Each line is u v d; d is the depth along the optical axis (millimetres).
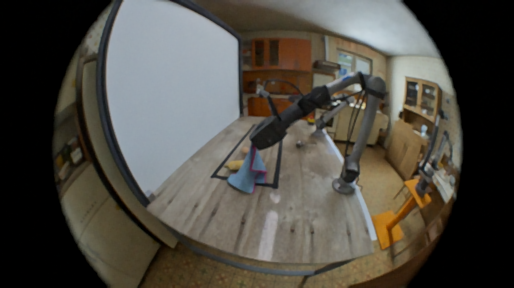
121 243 270
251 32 2166
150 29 231
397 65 1179
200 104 760
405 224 529
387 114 2006
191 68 593
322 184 516
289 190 499
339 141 2463
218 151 785
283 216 390
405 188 992
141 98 342
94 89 146
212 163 670
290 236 320
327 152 764
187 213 381
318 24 1461
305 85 2547
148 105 386
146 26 201
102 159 242
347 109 2053
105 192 284
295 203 437
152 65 341
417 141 842
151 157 437
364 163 1747
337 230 308
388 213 789
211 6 979
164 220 331
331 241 278
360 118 2045
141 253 391
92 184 203
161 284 327
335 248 252
